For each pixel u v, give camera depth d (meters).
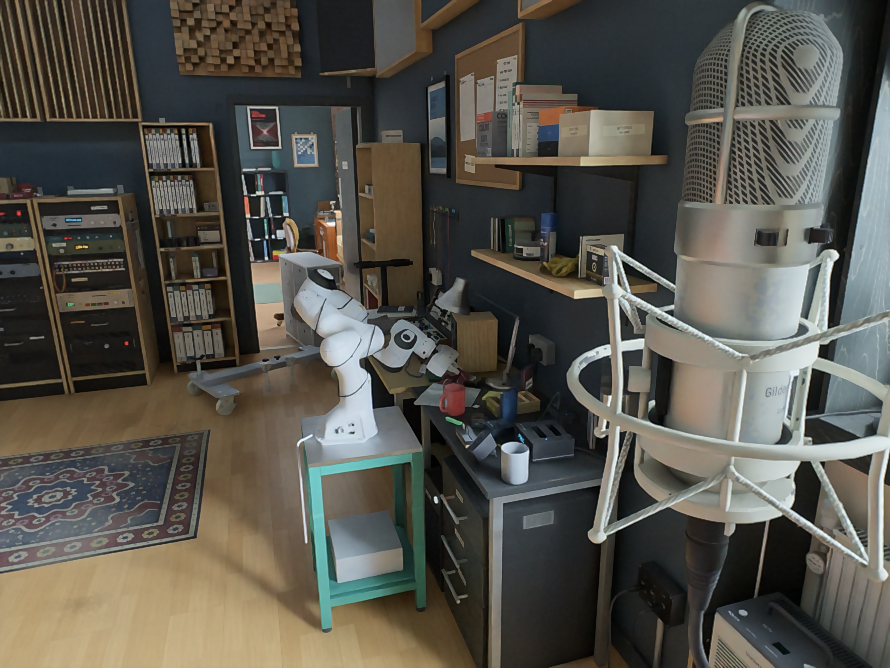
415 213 3.885
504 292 2.765
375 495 3.065
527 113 1.878
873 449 0.213
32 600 2.364
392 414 2.361
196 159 4.523
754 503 0.258
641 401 0.284
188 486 3.164
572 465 1.803
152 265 4.914
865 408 1.556
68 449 3.591
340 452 2.062
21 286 4.182
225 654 2.093
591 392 2.104
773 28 0.216
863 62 1.344
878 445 0.214
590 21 1.892
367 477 3.238
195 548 2.667
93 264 4.278
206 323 4.906
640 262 1.764
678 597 1.694
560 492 1.904
